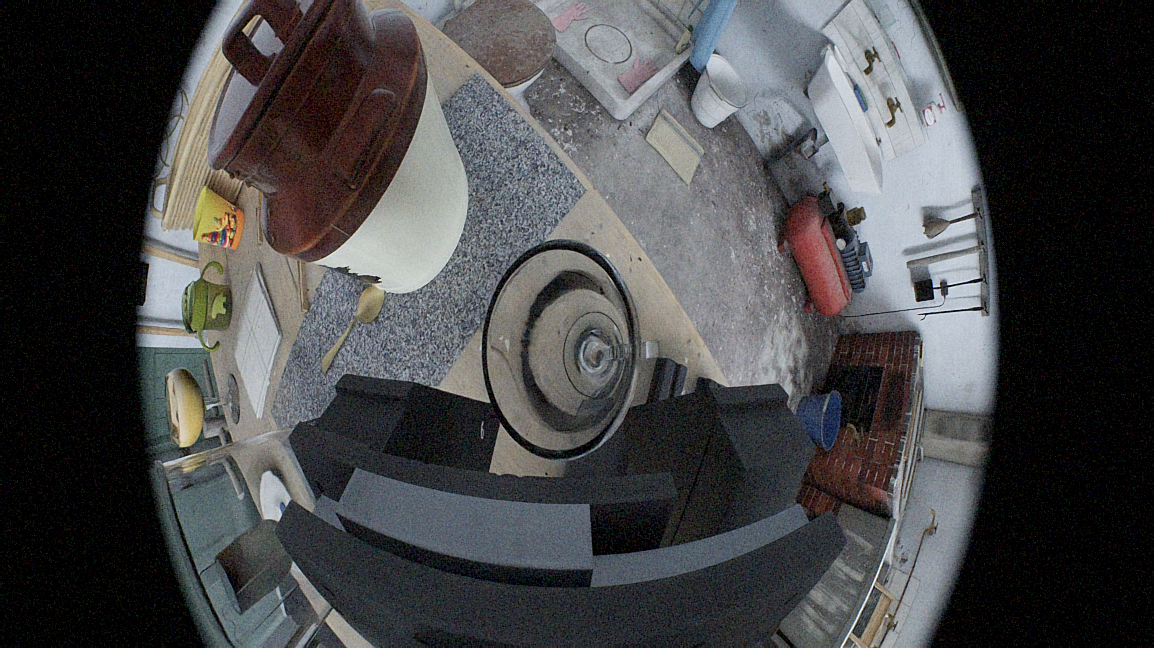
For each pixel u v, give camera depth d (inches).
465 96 11.63
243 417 9.11
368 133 3.86
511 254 11.77
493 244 11.69
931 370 21.22
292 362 10.09
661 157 48.27
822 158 36.32
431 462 2.51
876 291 36.11
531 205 11.92
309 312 10.35
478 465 4.16
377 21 3.88
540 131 12.11
